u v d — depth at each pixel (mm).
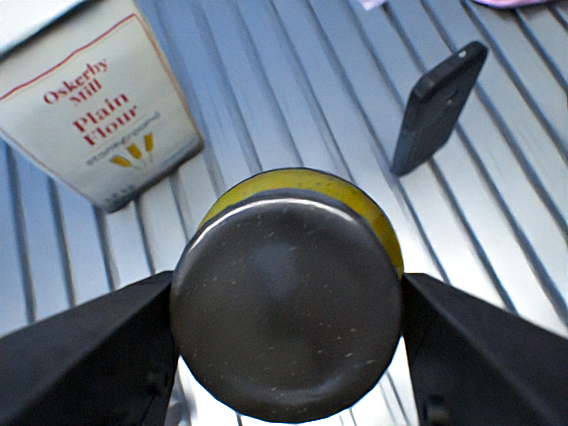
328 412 94
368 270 92
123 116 330
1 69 255
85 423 60
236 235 94
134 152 366
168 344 98
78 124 308
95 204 394
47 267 406
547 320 355
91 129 319
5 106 270
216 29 487
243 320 95
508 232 382
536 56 441
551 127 416
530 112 420
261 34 479
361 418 342
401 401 344
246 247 94
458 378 71
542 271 373
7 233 422
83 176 352
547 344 64
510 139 418
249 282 95
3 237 421
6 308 396
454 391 73
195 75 468
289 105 445
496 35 454
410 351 102
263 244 94
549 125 418
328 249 93
